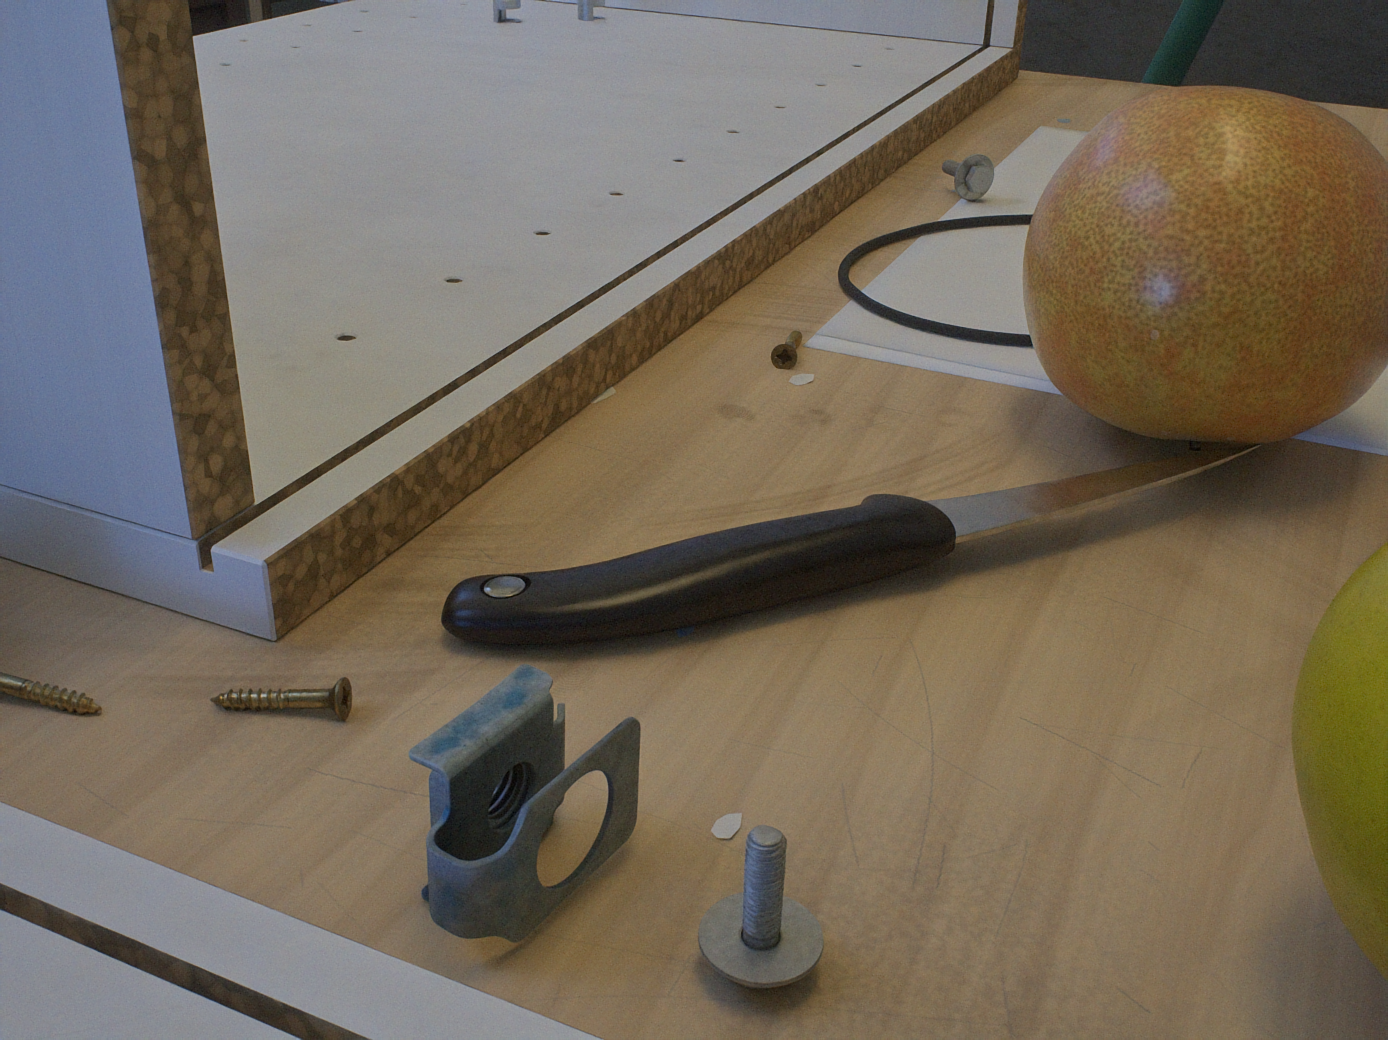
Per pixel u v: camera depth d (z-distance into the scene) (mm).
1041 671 275
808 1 774
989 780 246
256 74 646
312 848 227
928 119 620
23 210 257
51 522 291
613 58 696
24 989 177
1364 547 320
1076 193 332
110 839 228
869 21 764
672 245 446
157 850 226
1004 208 546
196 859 224
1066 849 231
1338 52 1054
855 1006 201
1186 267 309
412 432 320
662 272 420
